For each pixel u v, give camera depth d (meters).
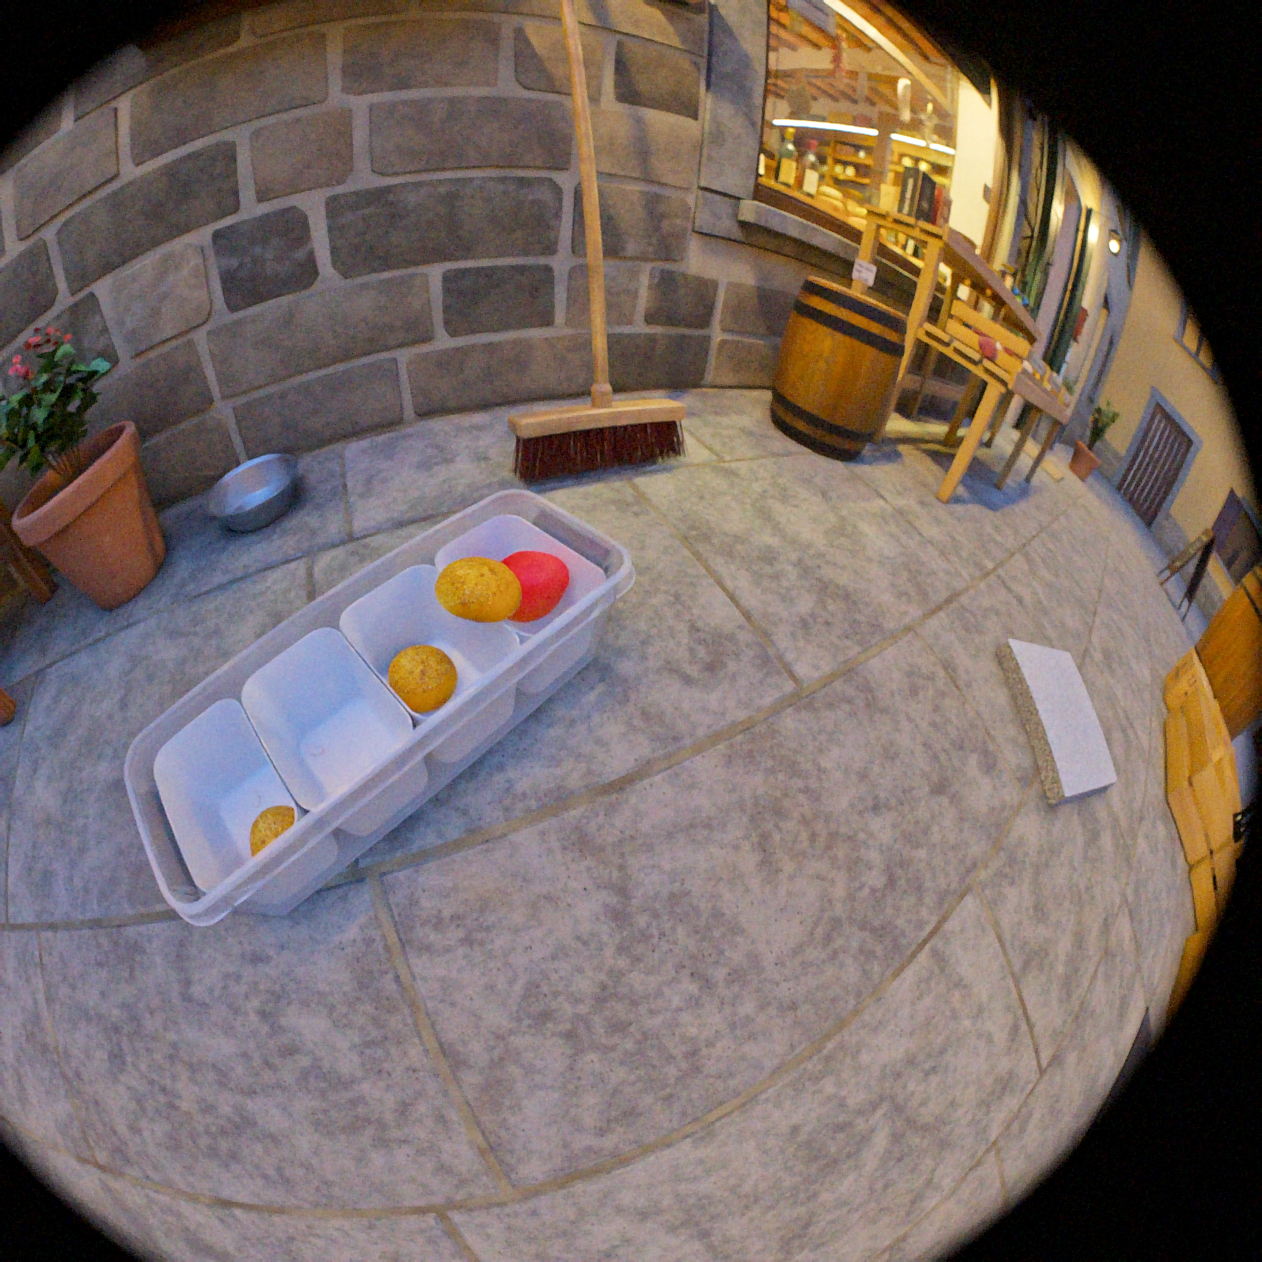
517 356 0.843
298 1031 0.264
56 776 0.369
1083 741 0.375
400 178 0.468
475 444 0.814
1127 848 0.256
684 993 0.305
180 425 0.635
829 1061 0.241
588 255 0.517
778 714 0.475
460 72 0.310
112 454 0.417
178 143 0.213
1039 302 0.838
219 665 0.499
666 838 0.395
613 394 0.998
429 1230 0.143
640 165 0.545
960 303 0.570
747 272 0.809
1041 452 1.031
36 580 0.528
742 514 0.704
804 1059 0.249
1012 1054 0.158
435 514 0.681
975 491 0.939
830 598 0.592
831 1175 0.149
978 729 0.451
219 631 0.533
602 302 0.566
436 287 0.670
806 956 0.313
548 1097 0.248
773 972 0.308
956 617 0.586
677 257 0.743
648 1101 0.242
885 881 0.348
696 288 0.817
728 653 0.527
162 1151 0.121
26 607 0.566
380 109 0.335
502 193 0.549
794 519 0.708
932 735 0.450
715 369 1.029
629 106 0.425
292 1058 0.246
